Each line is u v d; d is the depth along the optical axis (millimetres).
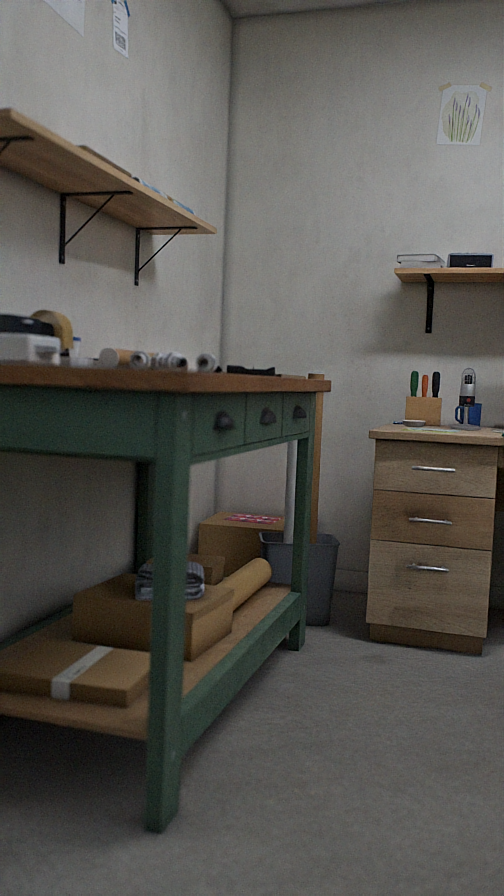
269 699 2214
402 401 3300
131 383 1450
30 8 1987
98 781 1729
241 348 3491
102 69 2352
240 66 3409
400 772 1825
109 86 2400
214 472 3539
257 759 1860
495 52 3105
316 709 2159
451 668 2519
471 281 3162
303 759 1869
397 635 2744
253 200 3431
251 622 2257
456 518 2602
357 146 3286
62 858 1450
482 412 3208
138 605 1964
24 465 2089
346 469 3389
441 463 2605
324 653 2611
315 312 3384
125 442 1505
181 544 1541
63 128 2168
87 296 2352
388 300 3290
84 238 2314
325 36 3295
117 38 2427
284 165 3381
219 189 3372
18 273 2009
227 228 3474
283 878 1417
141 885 1382
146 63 2630
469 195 3168
